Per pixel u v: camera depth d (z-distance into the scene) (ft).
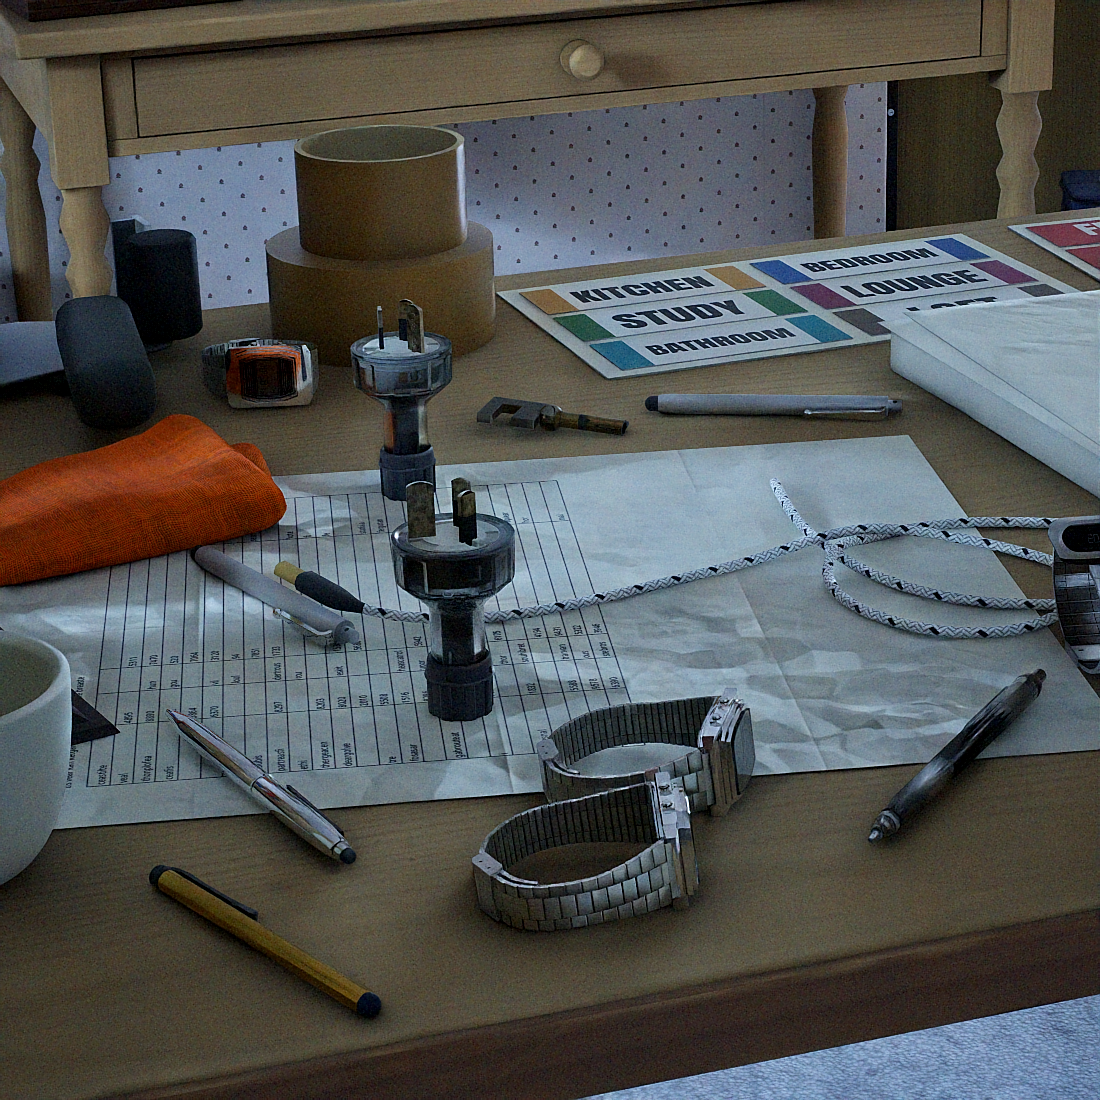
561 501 3.751
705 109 11.246
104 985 2.569
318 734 3.070
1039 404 3.850
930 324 4.230
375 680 3.204
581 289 4.729
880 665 3.199
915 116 12.306
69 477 3.739
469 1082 2.491
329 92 8.770
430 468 3.767
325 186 4.344
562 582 3.473
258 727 3.092
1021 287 4.654
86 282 8.734
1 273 10.592
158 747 3.051
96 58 8.498
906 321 4.252
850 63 9.281
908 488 3.756
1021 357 4.057
